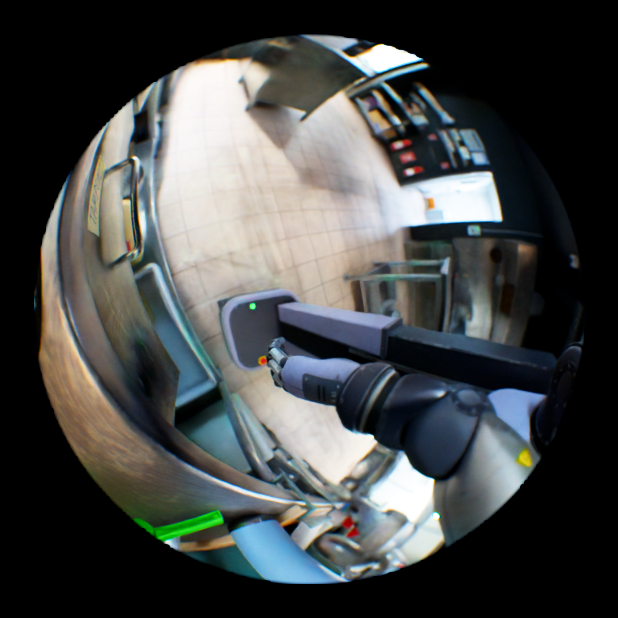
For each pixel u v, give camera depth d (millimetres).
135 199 79
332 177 1233
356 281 1595
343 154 1290
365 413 88
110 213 61
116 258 85
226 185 722
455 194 3024
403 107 838
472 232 1629
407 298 2715
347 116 1258
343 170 1314
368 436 2785
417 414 70
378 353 374
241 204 812
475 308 2107
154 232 421
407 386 81
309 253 1188
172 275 645
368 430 88
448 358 234
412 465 53
